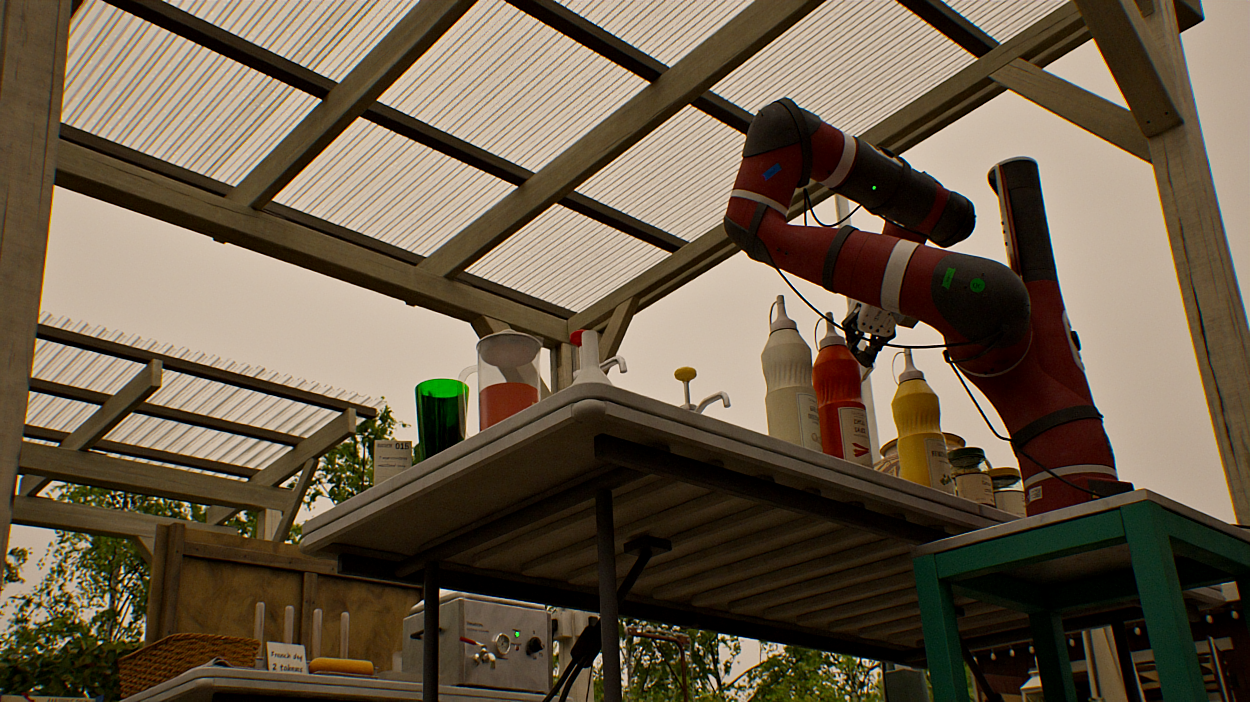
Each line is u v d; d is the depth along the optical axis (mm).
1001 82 3740
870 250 1991
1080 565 2040
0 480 1015
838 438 2037
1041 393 2019
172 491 6542
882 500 1965
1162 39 3370
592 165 4149
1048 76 3627
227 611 4818
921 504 2031
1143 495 1732
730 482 1779
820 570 2359
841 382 2071
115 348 5741
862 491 1929
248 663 3345
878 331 2466
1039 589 2152
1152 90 3267
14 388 1043
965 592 2013
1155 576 1699
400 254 4847
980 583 2019
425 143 4197
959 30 3910
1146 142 3365
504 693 3620
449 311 4757
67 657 6804
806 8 3553
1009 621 2916
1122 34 3242
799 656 32699
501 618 3735
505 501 1954
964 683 1894
